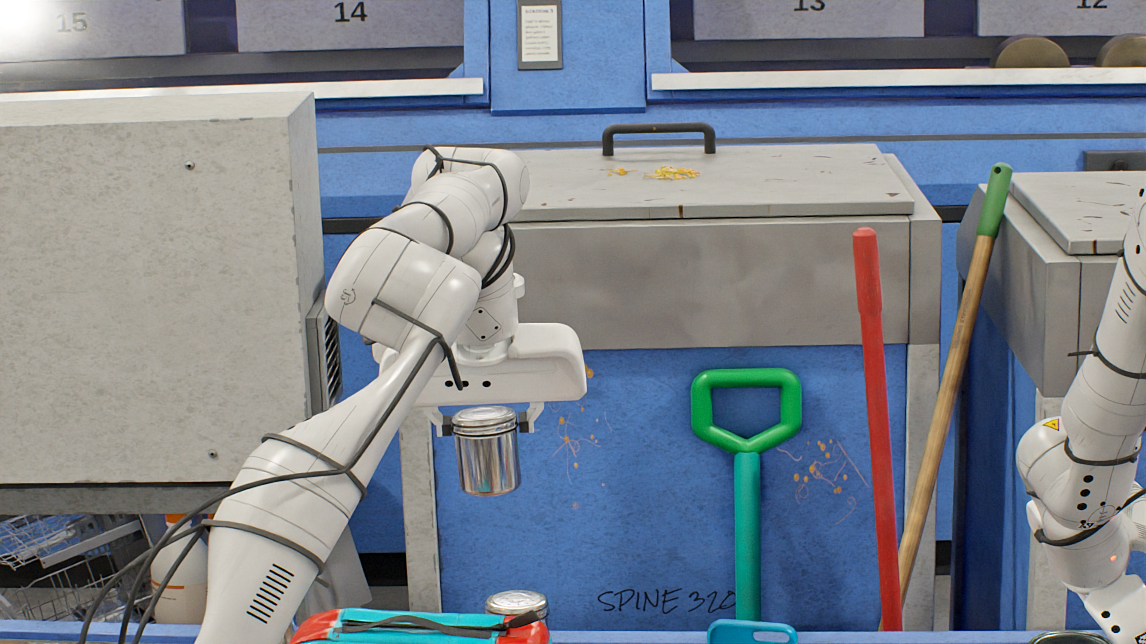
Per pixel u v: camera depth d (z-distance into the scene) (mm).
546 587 2820
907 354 2720
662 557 2805
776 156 3009
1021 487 2673
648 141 4430
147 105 2693
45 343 2645
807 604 2820
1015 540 2721
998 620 2857
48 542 4004
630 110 4431
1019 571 2693
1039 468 1795
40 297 2629
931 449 2648
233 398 2660
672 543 2800
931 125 4420
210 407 2664
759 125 4430
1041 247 2494
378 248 1698
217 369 2650
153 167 2581
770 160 2979
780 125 4429
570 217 2700
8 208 2598
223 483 2774
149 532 3987
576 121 4441
